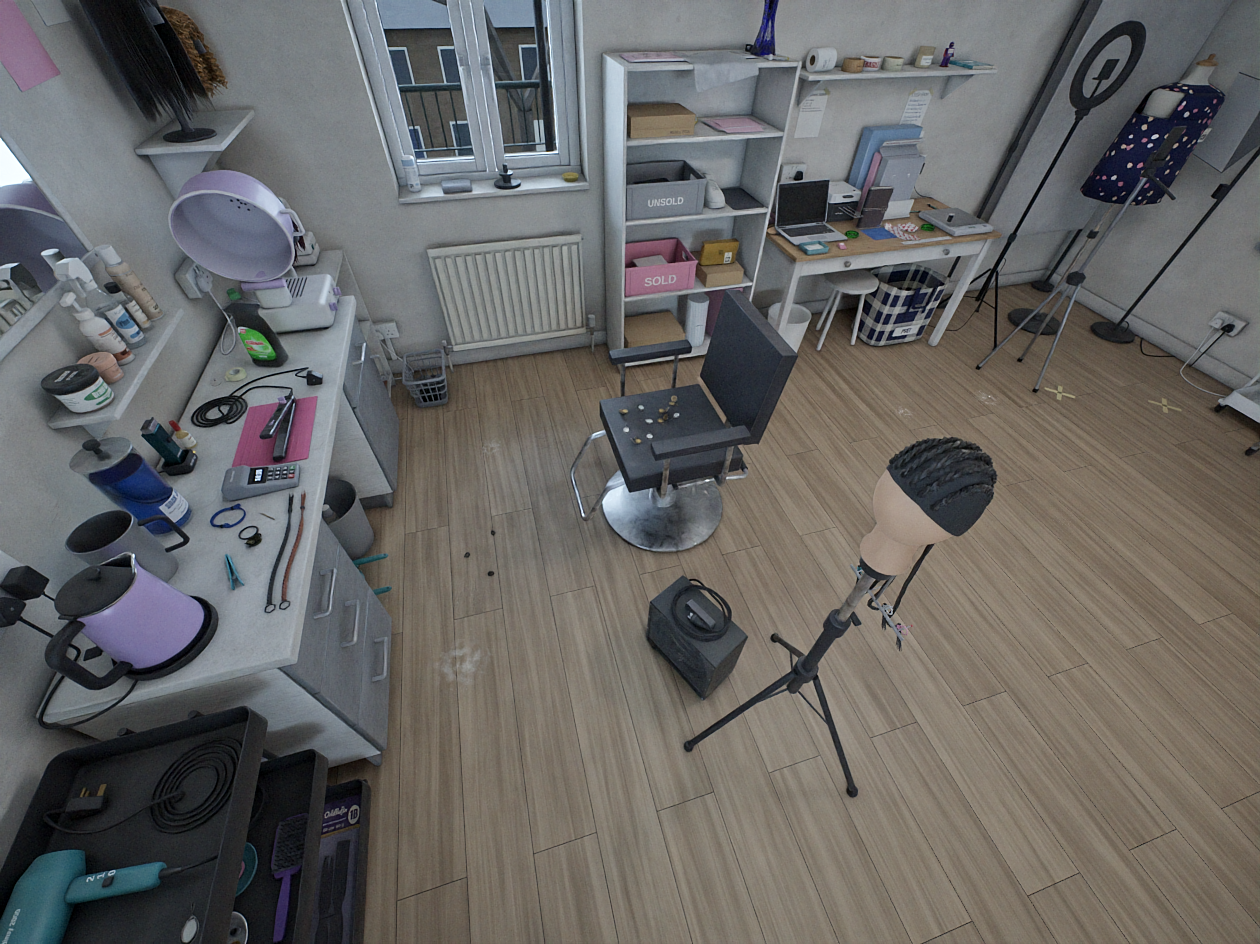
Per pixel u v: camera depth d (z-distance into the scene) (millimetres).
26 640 999
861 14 2429
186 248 1597
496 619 1975
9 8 1250
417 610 1996
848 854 1485
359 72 2081
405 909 1385
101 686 938
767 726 1723
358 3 2060
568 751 1660
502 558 2169
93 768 991
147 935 829
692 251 2981
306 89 2072
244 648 1069
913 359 3261
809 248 2625
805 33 2421
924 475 786
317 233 2443
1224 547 2273
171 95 1578
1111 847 1507
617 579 2107
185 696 1059
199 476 1402
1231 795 1605
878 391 3022
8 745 932
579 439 2690
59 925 804
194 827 926
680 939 1352
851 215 2762
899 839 1512
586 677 1827
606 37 2223
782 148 2402
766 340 1705
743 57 2174
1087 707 1784
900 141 2740
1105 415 2902
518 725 1712
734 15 2294
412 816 1531
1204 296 3151
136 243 1547
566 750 1662
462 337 2940
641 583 2096
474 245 2590
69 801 914
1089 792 1604
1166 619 2023
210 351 1829
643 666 1858
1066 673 1866
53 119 1321
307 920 1054
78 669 896
